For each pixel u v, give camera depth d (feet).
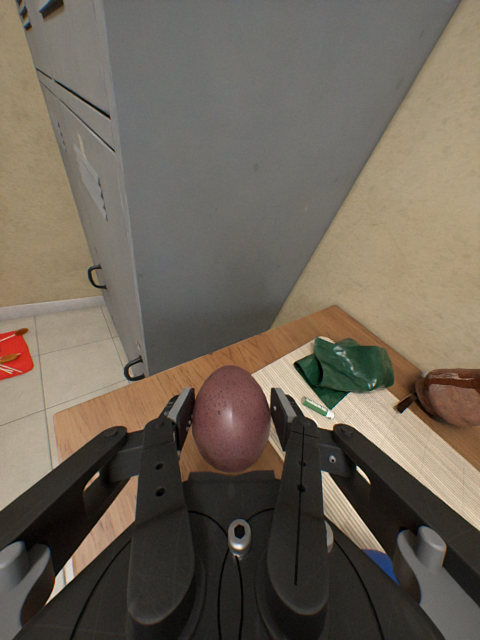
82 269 3.190
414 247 1.133
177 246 0.835
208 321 1.401
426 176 1.022
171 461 0.199
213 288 1.174
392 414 0.883
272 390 0.420
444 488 0.700
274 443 0.624
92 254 2.693
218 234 0.917
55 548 0.174
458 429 0.964
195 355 1.658
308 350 1.024
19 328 3.014
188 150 0.620
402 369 1.197
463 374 0.850
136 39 0.425
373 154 1.161
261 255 1.223
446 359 1.159
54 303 3.287
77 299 3.466
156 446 0.240
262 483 0.196
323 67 0.681
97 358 3.065
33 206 2.382
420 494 0.185
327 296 1.634
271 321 2.167
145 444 0.243
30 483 1.948
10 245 2.503
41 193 2.346
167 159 0.605
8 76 1.742
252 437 0.350
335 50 0.666
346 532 0.517
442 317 1.122
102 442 0.245
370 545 0.513
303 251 1.496
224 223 0.894
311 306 1.782
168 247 0.814
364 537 0.522
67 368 2.821
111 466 0.249
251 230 1.023
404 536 0.170
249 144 0.716
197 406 0.396
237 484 0.195
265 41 0.548
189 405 0.382
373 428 0.792
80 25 0.498
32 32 1.240
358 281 1.416
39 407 2.400
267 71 0.597
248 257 1.163
